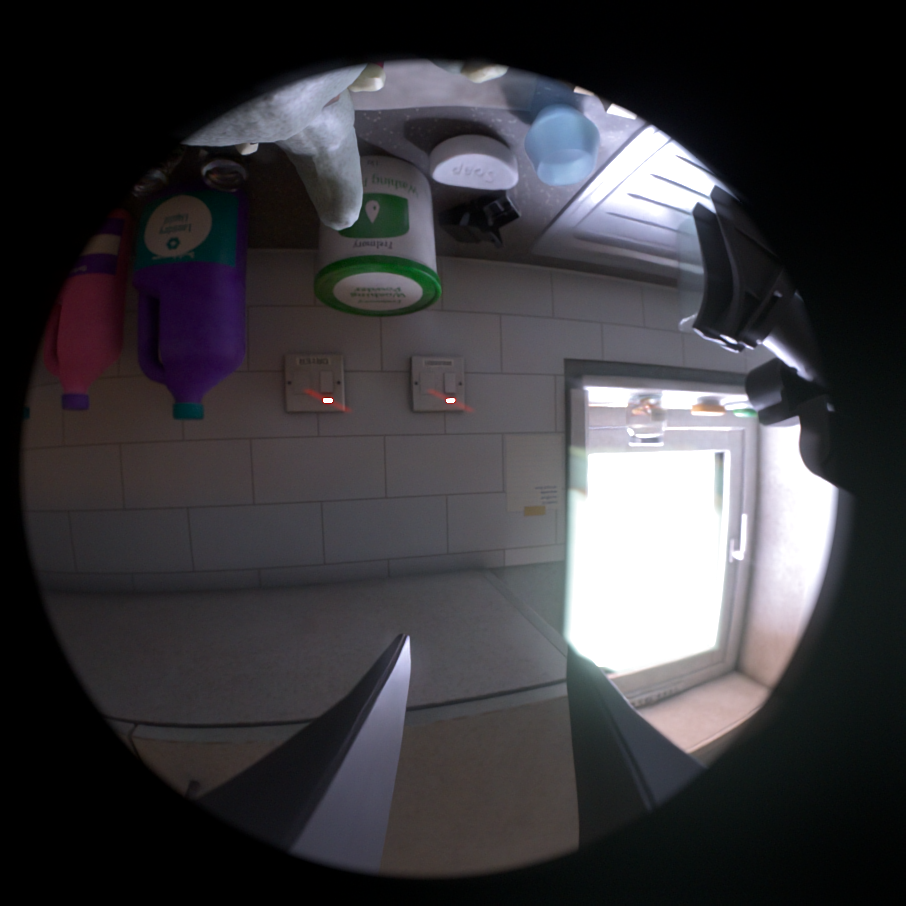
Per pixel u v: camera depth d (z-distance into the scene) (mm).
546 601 639
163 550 502
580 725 74
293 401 518
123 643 346
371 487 559
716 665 1009
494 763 271
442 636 385
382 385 554
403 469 567
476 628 401
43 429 452
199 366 357
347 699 69
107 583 486
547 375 607
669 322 654
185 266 337
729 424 956
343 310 452
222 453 513
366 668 328
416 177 357
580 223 466
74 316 328
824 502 772
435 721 259
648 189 378
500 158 316
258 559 531
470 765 266
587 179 370
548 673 310
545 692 286
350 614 443
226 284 356
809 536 819
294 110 103
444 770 262
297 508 539
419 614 440
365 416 551
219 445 512
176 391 364
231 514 520
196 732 234
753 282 229
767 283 223
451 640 376
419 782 259
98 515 479
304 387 518
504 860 283
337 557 554
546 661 329
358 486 555
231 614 438
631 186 378
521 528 613
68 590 471
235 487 519
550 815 287
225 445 513
